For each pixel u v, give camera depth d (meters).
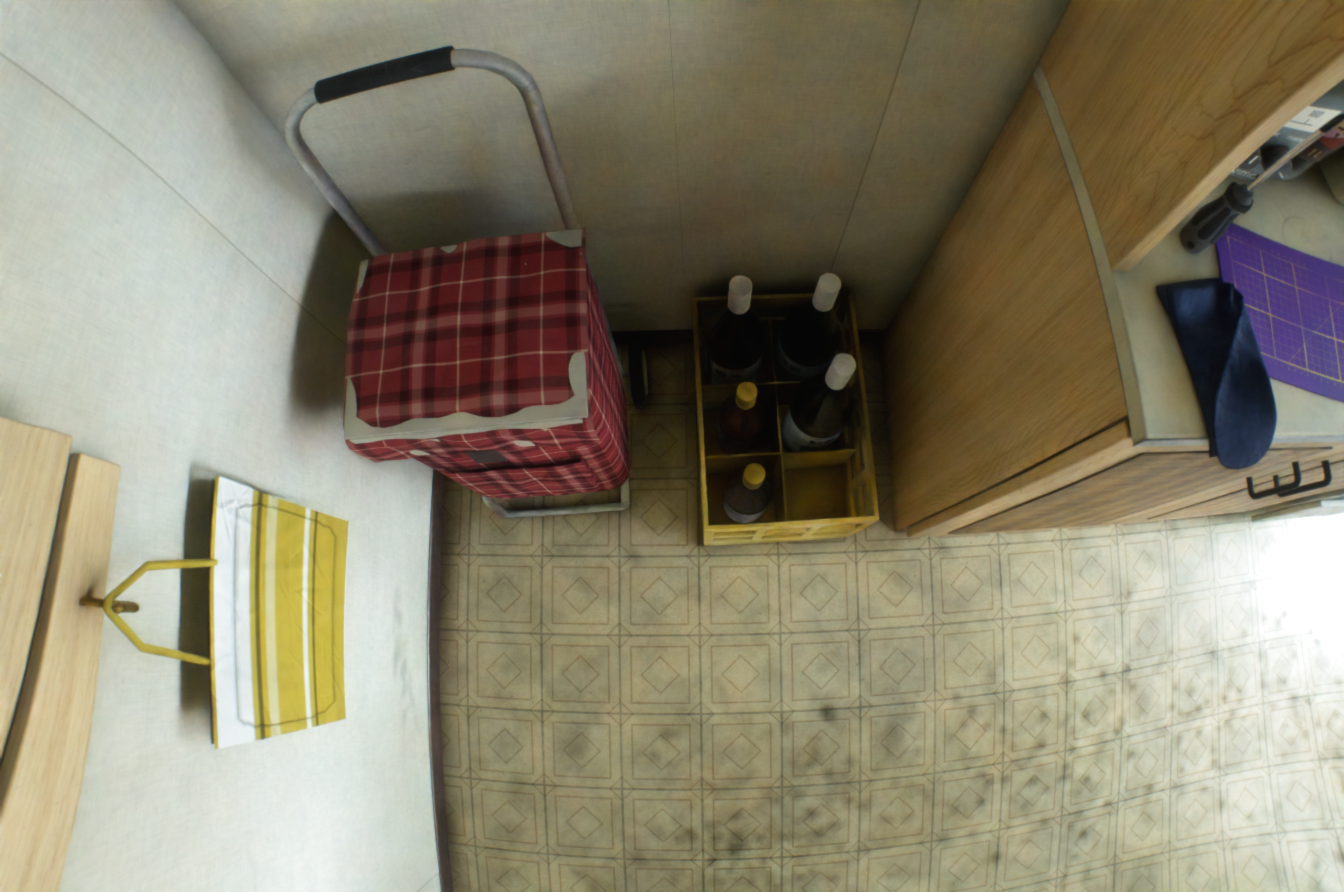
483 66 0.535
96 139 0.413
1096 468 0.662
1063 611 1.284
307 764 0.738
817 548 1.327
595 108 0.737
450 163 0.817
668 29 0.617
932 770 1.209
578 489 1.135
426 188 0.866
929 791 1.197
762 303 1.209
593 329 0.825
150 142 0.470
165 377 0.531
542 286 0.779
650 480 1.363
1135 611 1.277
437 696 1.238
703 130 0.784
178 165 0.514
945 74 0.664
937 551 1.322
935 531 1.165
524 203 0.924
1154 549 1.311
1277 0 0.300
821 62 0.663
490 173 0.848
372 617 1.003
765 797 1.203
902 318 1.250
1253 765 1.168
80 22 0.394
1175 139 0.412
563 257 0.790
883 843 1.171
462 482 1.012
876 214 0.964
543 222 0.977
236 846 0.554
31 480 0.322
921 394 1.153
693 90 0.713
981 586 1.302
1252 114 0.327
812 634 1.284
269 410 0.738
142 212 0.473
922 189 0.894
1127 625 1.270
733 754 1.226
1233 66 0.336
